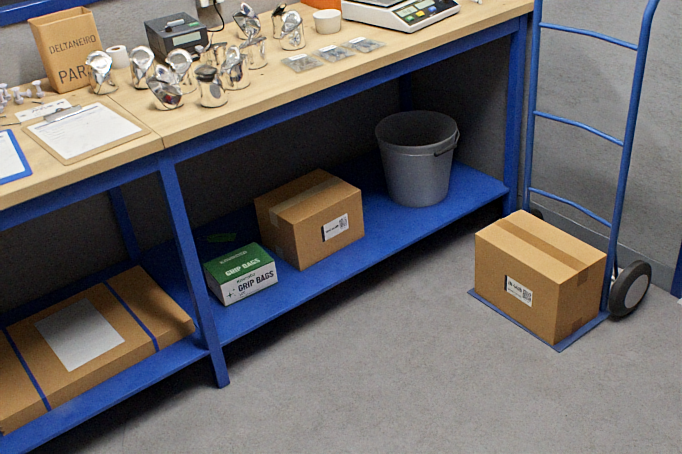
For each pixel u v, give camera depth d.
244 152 2.676
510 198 2.726
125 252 2.539
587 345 2.194
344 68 1.944
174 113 1.790
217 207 2.706
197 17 2.335
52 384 1.954
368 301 2.473
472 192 2.701
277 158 2.785
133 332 2.108
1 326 2.280
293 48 2.101
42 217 2.293
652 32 2.037
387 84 2.982
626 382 2.054
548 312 2.146
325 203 2.355
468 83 2.765
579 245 2.195
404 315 2.393
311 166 2.912
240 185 2.729
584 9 2.193
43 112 1.875
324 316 2.427
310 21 2.336
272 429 2.031
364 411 2.055
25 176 1.563
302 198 2.396
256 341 2.353
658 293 2.366
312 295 2.270
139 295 2.259
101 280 2.443
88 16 1.937
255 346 2.333
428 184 2.575
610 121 2.284
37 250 2.330
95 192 1.658
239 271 2.244
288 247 2.366
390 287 2.527
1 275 2.290
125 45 2.226
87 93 1.968
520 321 2.288
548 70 2.409
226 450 1.983
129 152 1.645
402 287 2.521
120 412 2.141
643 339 2.193
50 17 1.964
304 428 2.023
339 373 2.193
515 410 2.006
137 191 2.466
